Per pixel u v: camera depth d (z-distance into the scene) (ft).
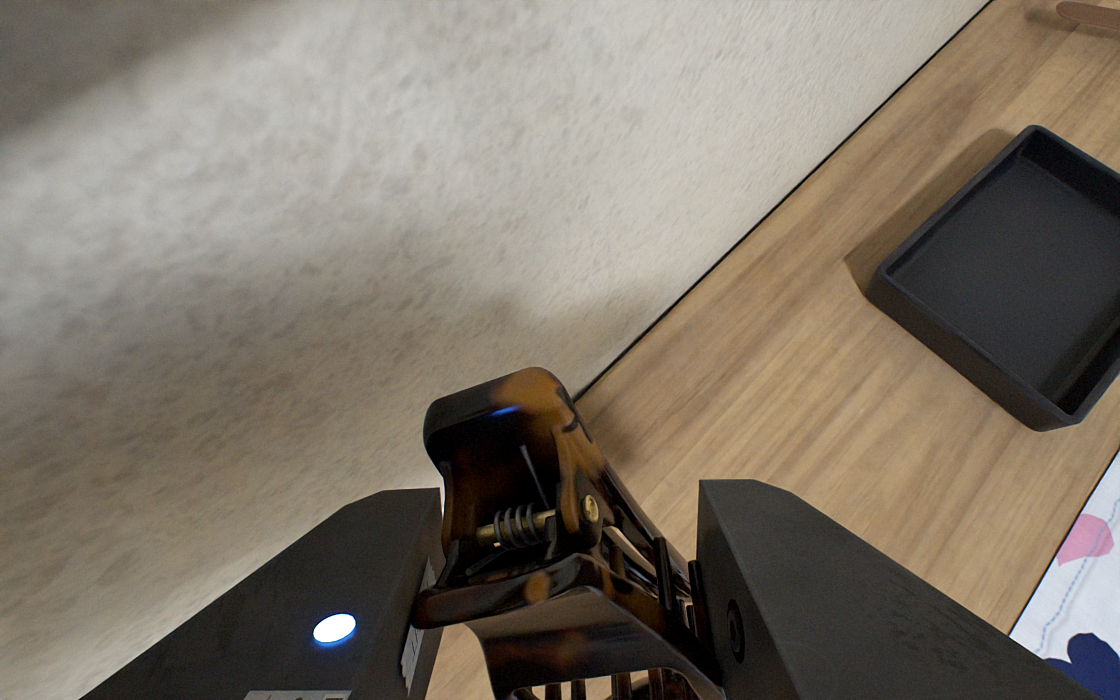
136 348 0.268
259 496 0.423
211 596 0.466
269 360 0.339
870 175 1.056
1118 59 1.194
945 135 1.099
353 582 0.266
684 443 0.841
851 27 0.719
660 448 0.837
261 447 0.387
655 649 0.299
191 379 0.304
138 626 0.417
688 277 0.922
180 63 0.206
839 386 0.882
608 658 0.308
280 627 0.240
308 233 0.299
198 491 0.368
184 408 0.314
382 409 0.474
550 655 0.314
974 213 1.007
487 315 0.503
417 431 0.550
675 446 0.839
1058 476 0.829
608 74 0.403
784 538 0.296
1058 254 0.974
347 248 0.326
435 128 0.317
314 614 0.247
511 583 0.244
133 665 0.222
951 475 0.827
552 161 0.422
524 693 0.349
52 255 0.216
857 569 0.272
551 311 0.601
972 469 0.832
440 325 0.455
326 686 0.210
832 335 0.918
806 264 0.973
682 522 0.795
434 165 0.335
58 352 0.242
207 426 0.336
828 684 0.209
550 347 0.668
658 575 0.322
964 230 0.991
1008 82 1.161
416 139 0.312
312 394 0.391
